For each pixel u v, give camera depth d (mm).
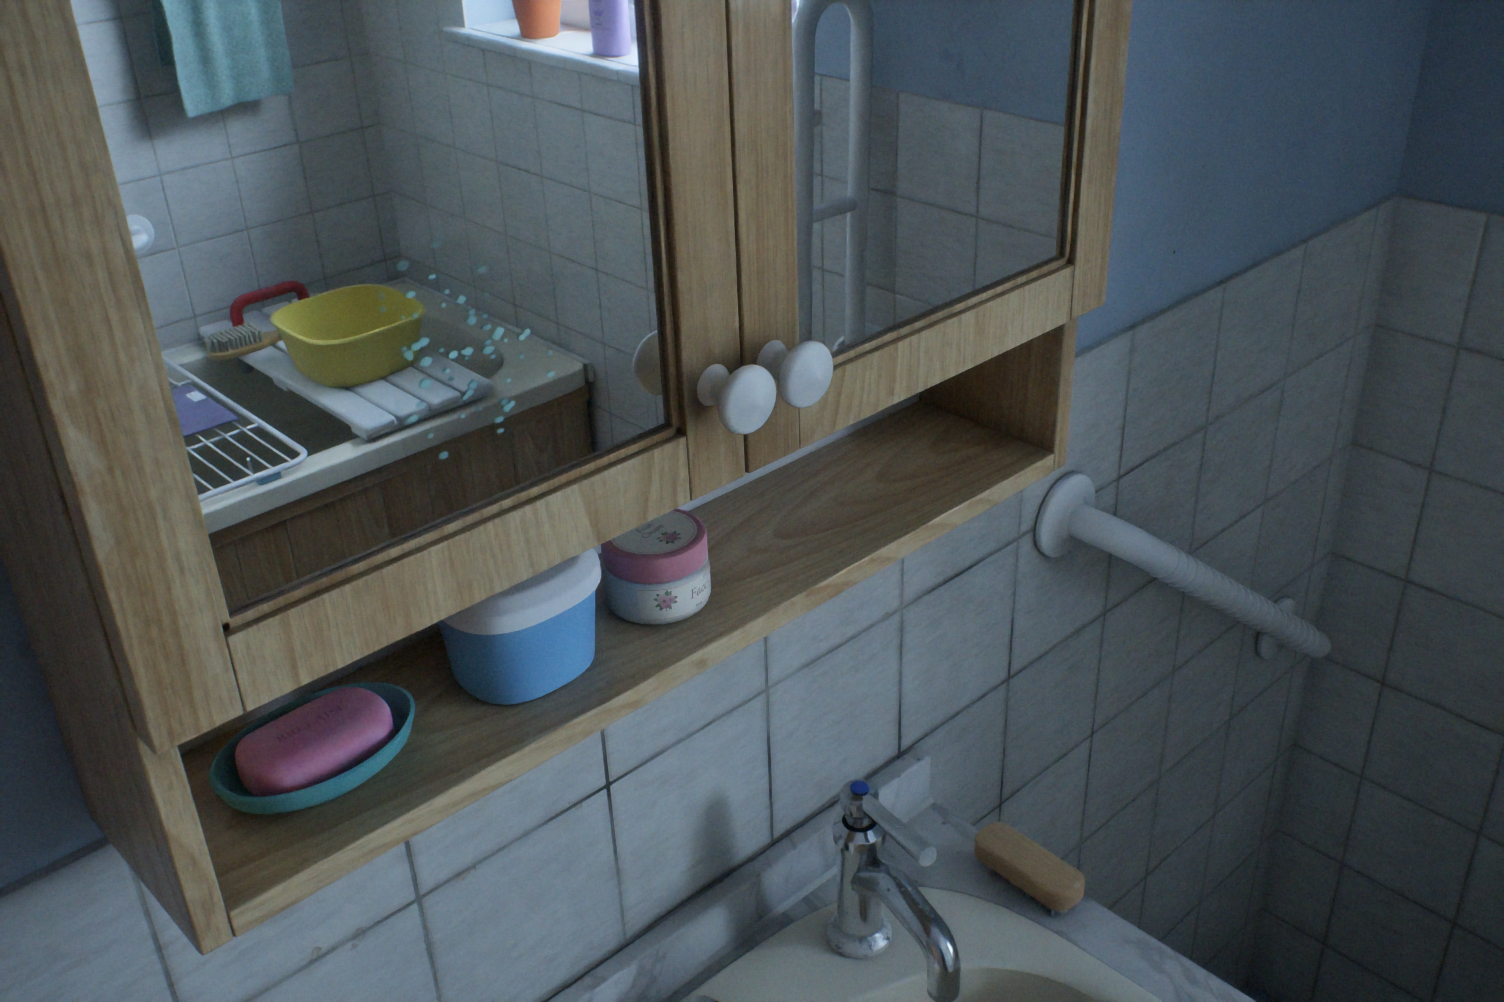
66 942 737
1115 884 1662
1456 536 1642
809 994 1062
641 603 821
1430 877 1835
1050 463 999
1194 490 1452
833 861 1183
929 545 1157
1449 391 1586
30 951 724
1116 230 1199
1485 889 1782
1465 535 1633
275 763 689
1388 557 1715
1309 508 1676
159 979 784
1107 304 1229
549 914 990
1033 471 987
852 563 883
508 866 945
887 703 1194
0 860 703
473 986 962
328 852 677
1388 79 1450
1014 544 1247
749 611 841
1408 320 1591
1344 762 1869
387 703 755
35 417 512
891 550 903
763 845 1140
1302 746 1909
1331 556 1772
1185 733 1651
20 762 692
